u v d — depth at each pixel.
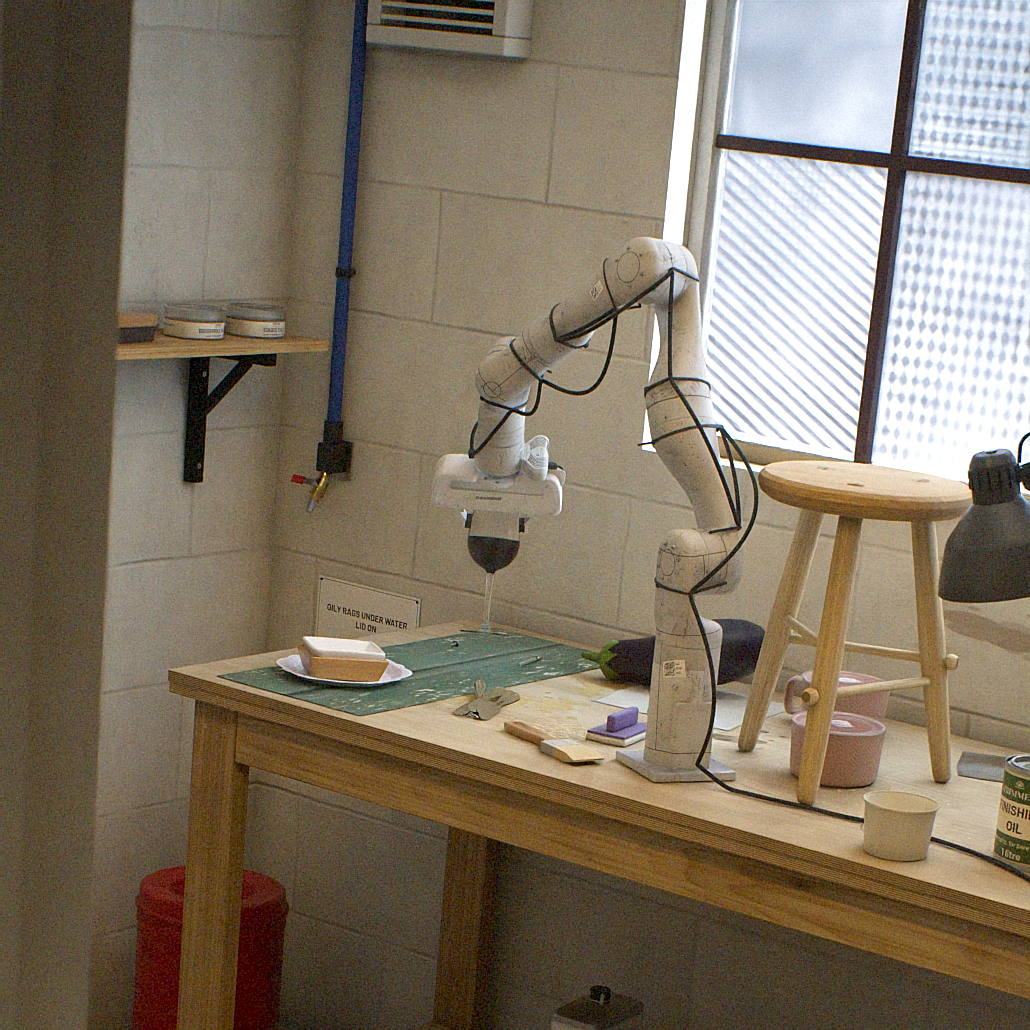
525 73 4.658
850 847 3.675
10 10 1.045
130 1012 5.170
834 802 3.891
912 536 3.940
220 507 5.042
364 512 5.029
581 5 4.569
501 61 4.683
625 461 4.668
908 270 4.402
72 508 1.146
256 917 4.836
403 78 4.813
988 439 4.367
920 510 3.775
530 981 4.979
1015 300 4.300
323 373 5.032
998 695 4.321
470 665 4.512
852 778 3.961
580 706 4.312
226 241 4.895
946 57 4.301
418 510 4.953
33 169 1.072
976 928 3.558
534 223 4.698
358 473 5.022
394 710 4.178
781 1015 4.665
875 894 3.641
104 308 1.134
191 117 4.759
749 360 4.604
